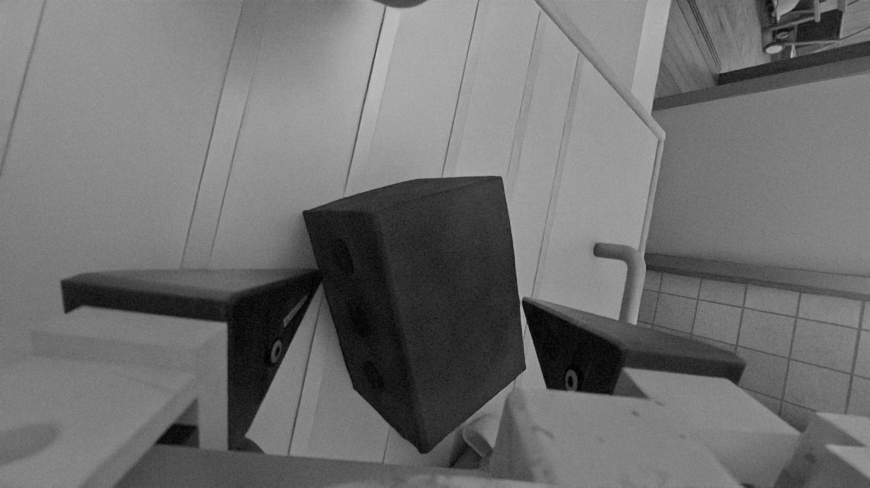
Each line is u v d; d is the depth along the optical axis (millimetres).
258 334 71
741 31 2825
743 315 875
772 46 3327
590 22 350
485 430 176
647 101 331
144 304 55
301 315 97
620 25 325
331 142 125
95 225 88
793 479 61
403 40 140
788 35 3622
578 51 220
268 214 114
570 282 243
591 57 227
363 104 131
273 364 80
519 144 191
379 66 133
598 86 240
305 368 128
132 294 54
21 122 78
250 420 71
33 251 82
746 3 2847
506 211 112
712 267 882
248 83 106
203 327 54
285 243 119
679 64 2005
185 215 100
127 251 93
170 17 93
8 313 80
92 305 54
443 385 103
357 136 130
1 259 78
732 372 66
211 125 102
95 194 88
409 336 93
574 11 366
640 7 314
